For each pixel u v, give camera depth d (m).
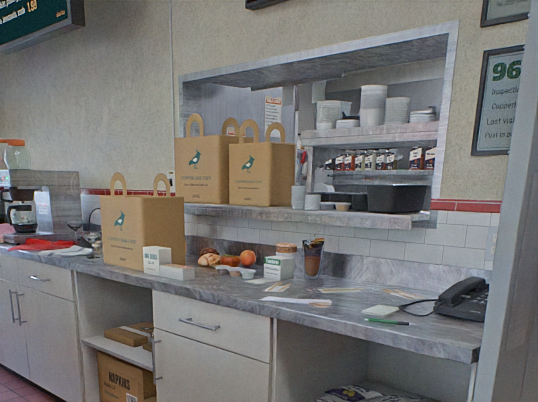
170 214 2.449
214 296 1.970
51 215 3.435
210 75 2.623
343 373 2.166
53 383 3.159
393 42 1.955
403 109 2.058
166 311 2.220
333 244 2.322
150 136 3.047
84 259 2.765
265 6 2.300
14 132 4.218
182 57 2.737
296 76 2.672
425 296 1.933
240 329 1.926
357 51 2.092
